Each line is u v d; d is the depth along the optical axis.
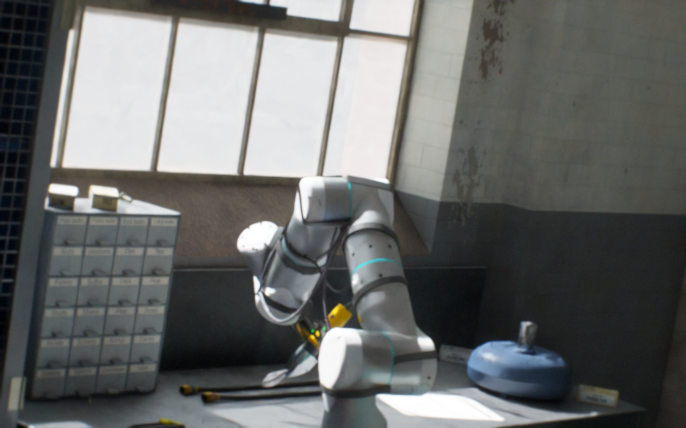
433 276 5.198
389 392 3.384
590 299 5.645
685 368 6.003
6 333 3.704
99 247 4.068
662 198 5.825
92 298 4.083
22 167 3.728
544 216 5.383
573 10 5.283
